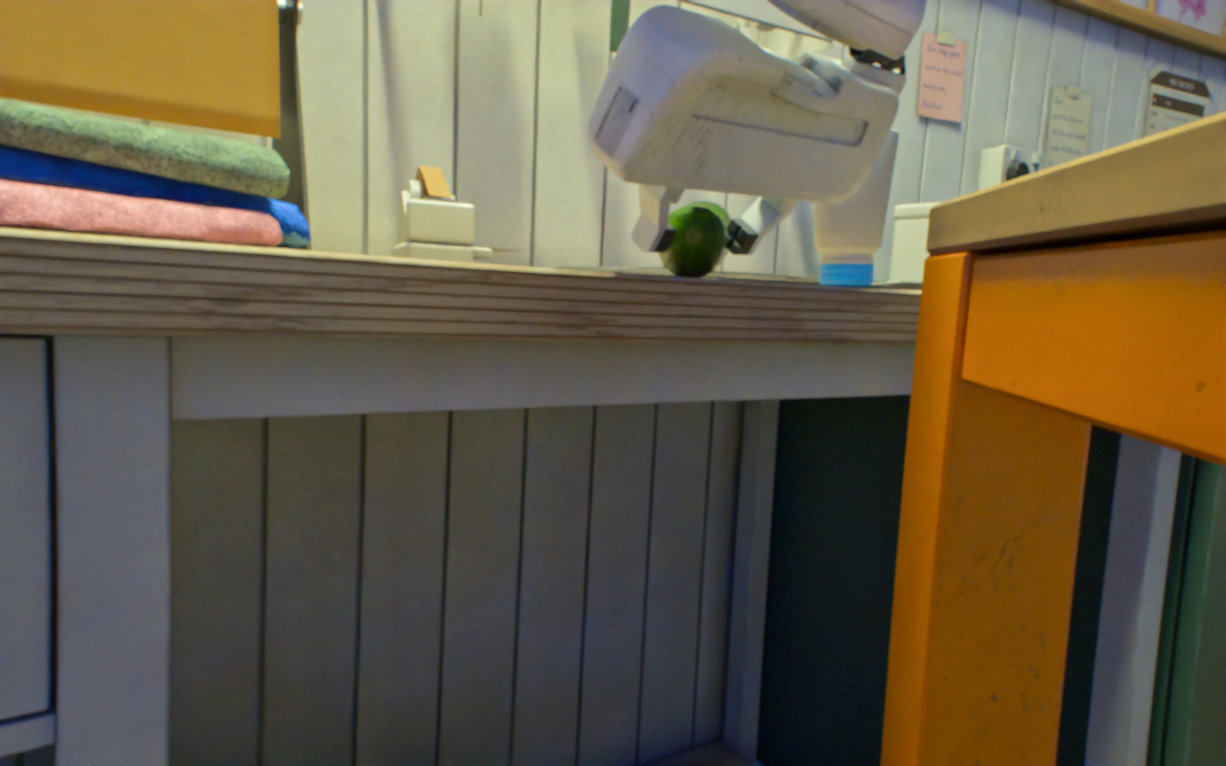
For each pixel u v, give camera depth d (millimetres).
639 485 1180
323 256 345
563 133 1049
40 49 613
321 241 915
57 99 620
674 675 1258
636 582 1199
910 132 1378
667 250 489
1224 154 133
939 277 264
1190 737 818
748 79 402
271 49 687
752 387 513
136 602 344
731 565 1292
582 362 446
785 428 1253
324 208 912
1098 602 878
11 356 318
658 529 1208
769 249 1252
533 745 1141
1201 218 140
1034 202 199
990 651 256
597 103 418
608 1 1060
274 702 952
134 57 640
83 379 325
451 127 974
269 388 366
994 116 1482
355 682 1004
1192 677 811
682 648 1260
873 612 1123
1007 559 252
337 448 951
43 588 332
